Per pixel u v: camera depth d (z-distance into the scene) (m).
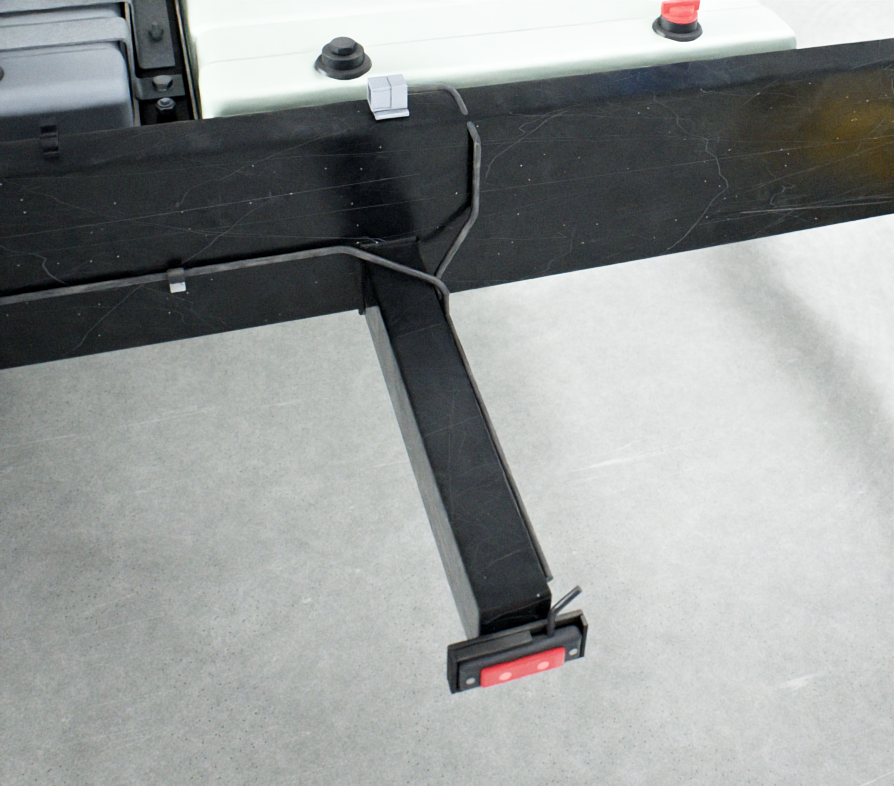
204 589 1.280
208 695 1.179
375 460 1.457
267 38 1.172
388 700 1.199
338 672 1.218
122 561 1.296
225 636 1.236
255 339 1.604
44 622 1.222
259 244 1.030
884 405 1.627
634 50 1.220
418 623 1.277
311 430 1.484
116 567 1.288
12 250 0.944
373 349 1.614
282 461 1.439
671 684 1.249
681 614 1.322
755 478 1.497
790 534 1.430
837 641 1.312
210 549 1.323
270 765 1.127
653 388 1.610
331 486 1.416
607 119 1.099
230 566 1.308
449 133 1.043
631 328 1.704
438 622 1.281
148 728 1.142
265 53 1.149
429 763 1.148
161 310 1.028
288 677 1.206
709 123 1.148
